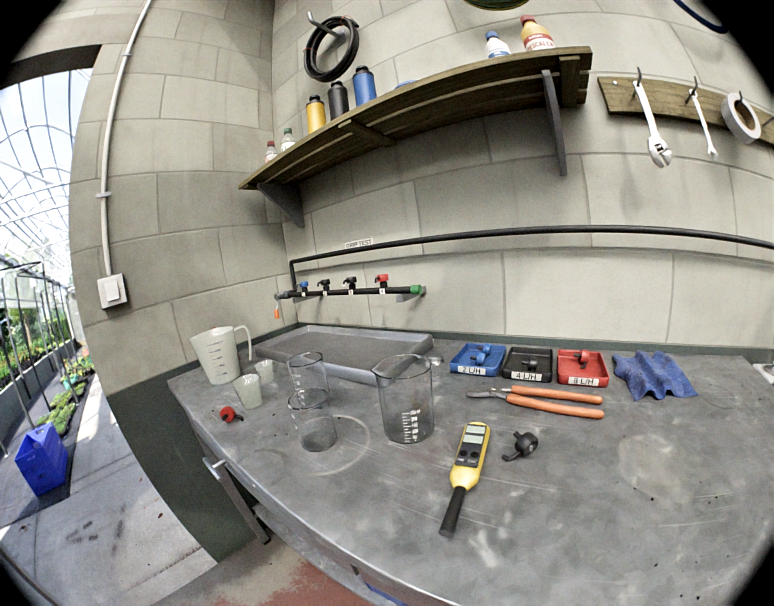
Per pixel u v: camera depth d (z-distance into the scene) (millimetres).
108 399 517
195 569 662
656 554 87
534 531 181
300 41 721
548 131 447
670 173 297
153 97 490
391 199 744
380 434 387
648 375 349
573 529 165
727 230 225
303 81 783
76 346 7180
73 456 1133
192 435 758
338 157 742
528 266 582
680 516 102
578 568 123
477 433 316
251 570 730
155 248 646
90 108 306
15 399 1422
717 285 279
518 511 211
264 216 987
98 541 548
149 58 397
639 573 82
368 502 261
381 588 241
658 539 100
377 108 470
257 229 967
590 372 428
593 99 347
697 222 285
